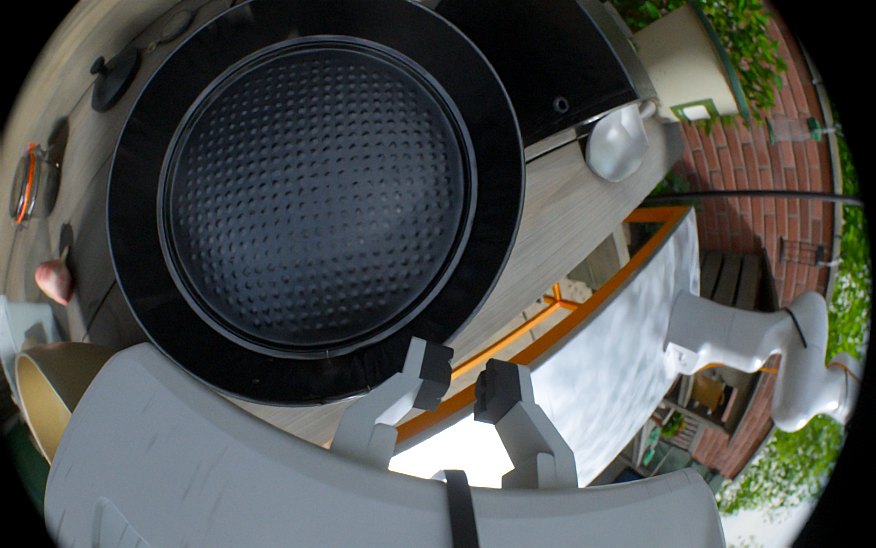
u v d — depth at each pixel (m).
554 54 0.101
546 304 1.292
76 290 0.084
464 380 1.211
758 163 0.317
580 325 0.273
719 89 0.105
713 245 0.755
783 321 0.112
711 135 0.501
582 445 0.312
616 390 0.314
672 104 0.200
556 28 0.086
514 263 0.203
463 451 0.239
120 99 0.073
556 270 0.218
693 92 0.149
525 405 0.068
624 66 0.074
